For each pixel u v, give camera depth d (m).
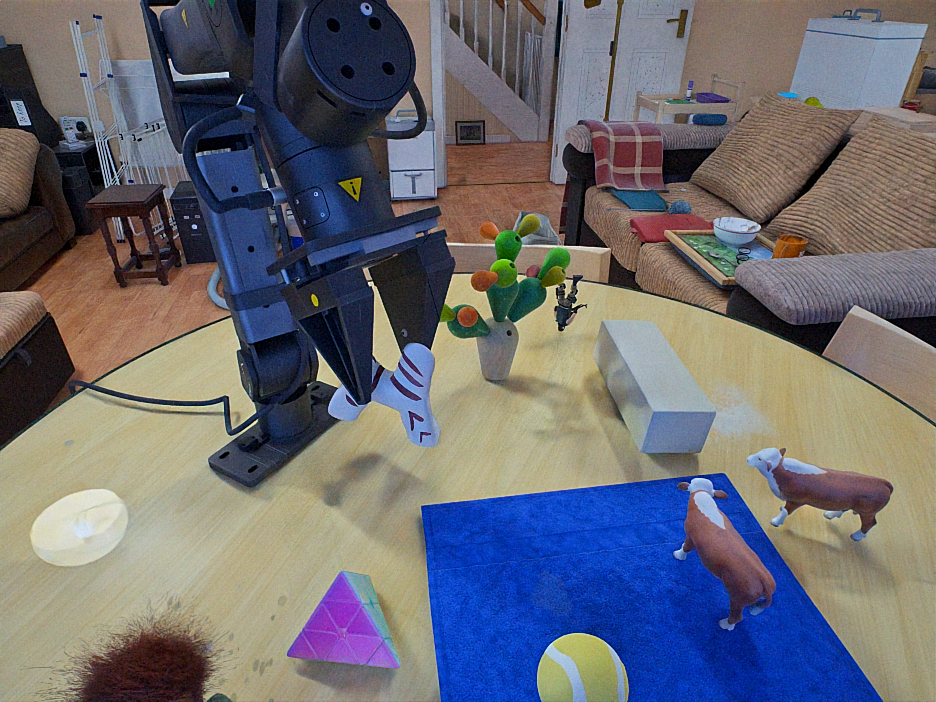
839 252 1.807
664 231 2.064
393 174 3.778
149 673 0.350
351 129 0.321
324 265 0.390
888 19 3.963
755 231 1.905
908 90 3.833
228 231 0.597
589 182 2.728
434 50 3.669
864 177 1.851
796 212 2.006
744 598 0.488
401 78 0.306
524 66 5.757
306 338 0.642
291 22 0.302
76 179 3.215
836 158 2.011
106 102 3.585
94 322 2.523
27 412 1.850
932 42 4.085
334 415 0.446
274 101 0.330
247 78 0.378
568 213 2.956
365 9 0.296
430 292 0.397
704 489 0.558
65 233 3.097
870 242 1.739
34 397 1.891
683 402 0.692
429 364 0.405
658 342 0.805
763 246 1.974
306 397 0.719
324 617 0.488
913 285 1.352
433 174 3.813
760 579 0.483
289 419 0.706
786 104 2.336
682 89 4.019
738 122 2.803
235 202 0.358
